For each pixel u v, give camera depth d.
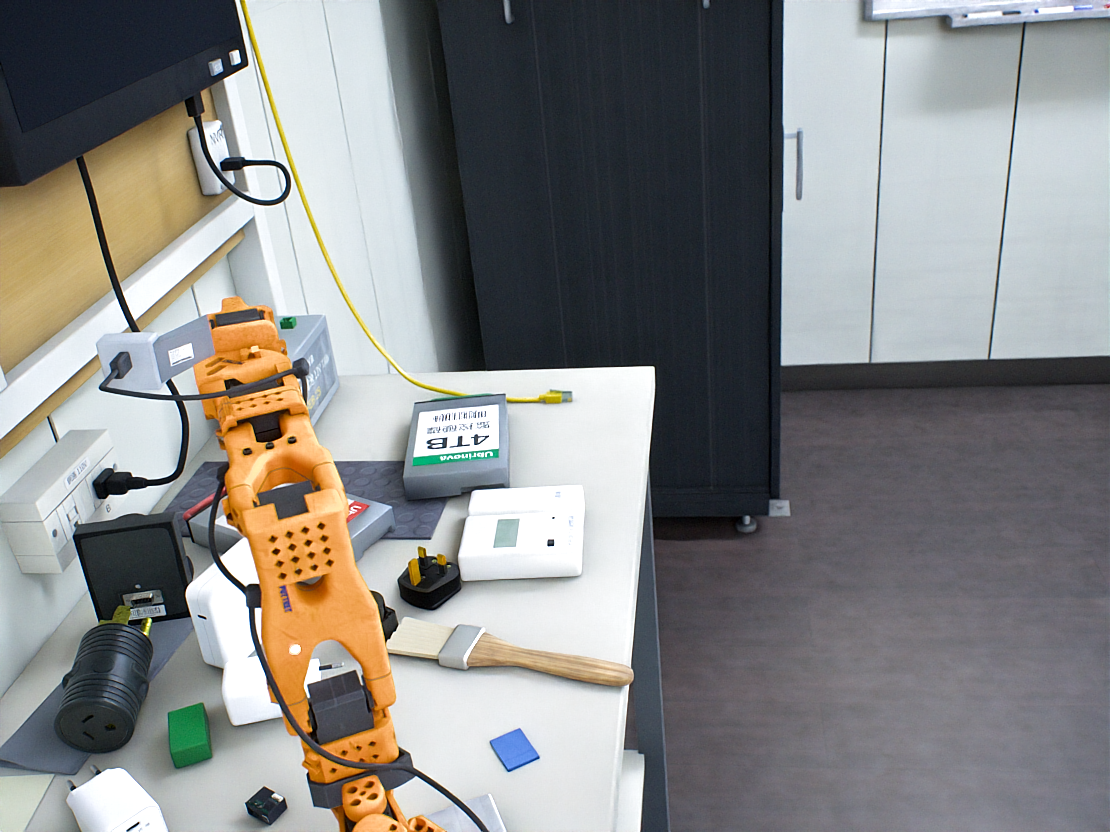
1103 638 1.983
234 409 0.661
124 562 0.894
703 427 2.247
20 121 0.764
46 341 0.888
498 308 2.174
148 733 0.807
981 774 1.733
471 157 2.032
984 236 2.681
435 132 2.278
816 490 2.503
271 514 0.556
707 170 1.990
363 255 1.792
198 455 1.187
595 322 2.163
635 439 1.130
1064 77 2.483
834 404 2.856
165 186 1.087
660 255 2.080
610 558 0.950
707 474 2.300
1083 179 2.587
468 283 2.552
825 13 2.479
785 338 2.874
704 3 1.825
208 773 0.766
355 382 1.315
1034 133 2.550
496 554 0.923
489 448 1.080
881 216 2.688
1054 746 1.770
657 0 1.860
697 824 1.698
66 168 0.920
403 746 0.772
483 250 2.118
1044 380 2.837
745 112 1.933
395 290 1.967
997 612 2.073
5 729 0.825
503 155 2.023
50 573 0.935
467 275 2.544
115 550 0.888
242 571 0.848
